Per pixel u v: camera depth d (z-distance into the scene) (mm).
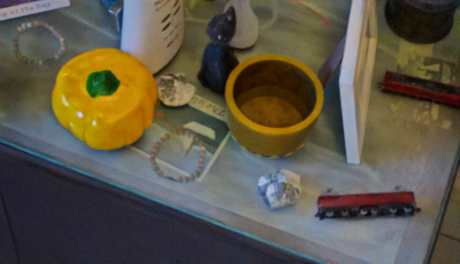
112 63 1091
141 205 1089
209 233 1081
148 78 1085
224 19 1079
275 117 1132
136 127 1065
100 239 1206
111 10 1121
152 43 1111
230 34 1080
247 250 1079
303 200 1089
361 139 1109
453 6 1172
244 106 1137
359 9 1051
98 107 1057
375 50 1200
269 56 1103
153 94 1093
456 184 2034
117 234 1175
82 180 1096
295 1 1198
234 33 1088
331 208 1057
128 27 1094
